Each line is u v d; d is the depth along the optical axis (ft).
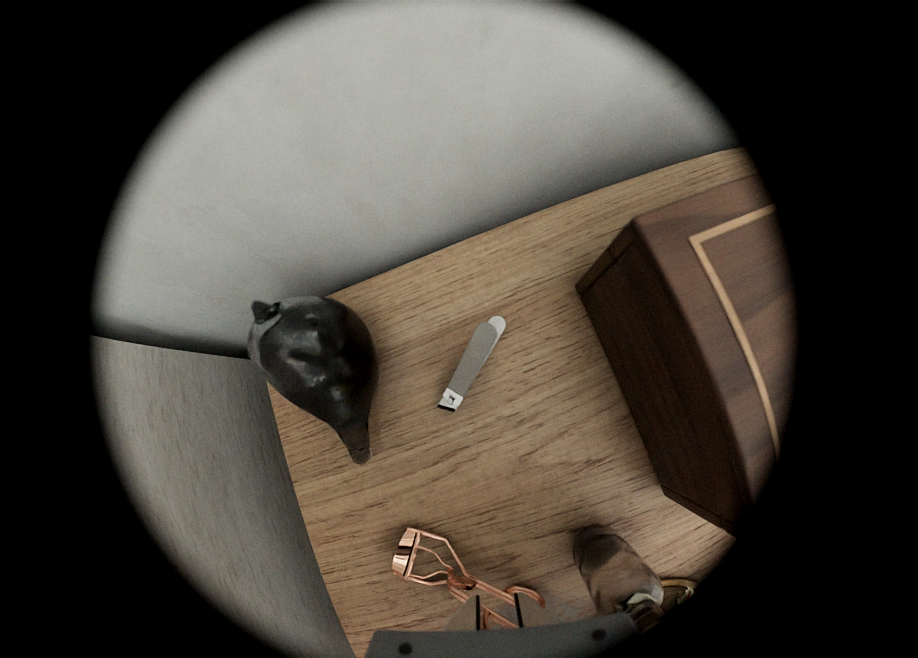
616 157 0.823
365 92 0.434
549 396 0.763
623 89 0.573
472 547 0.730
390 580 0.742
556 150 0.719
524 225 0.840
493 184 0.776
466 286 0.835
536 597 0.672
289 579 0.917
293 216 0.635
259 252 0.702
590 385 0.753
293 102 0.406
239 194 0.523
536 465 0.741
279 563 0.911
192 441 0.796
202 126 0.376
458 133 0.577
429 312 0.838
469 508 0.746
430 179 0.680
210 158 0.431
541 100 0.554
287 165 0.508
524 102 0.549
